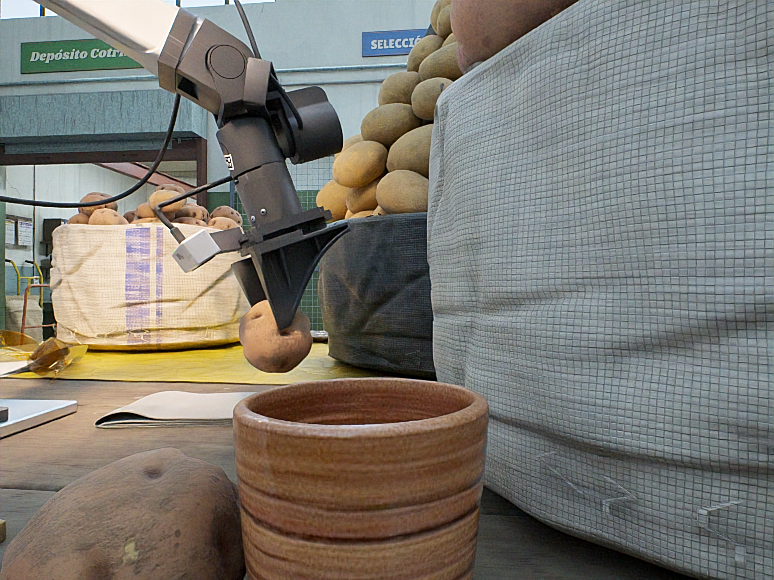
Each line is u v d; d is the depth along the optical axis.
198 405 0.514
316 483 0.137
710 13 0.178
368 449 0.136
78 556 0.148
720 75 0.173
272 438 0.142
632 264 0.193
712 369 0.178
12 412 0.458
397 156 0.702
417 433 0.139
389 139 0.751
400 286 0.652
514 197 0.235
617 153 0.195
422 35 4.470
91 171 7.670
